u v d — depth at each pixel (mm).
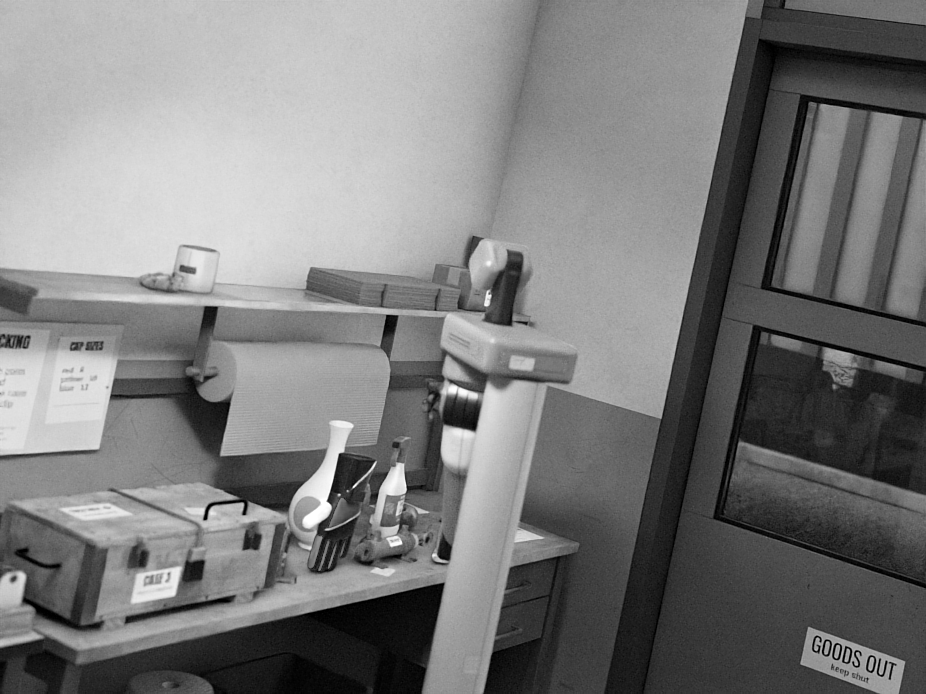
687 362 4069
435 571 3490
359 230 3894
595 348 4219
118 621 2685
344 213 3828
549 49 4405
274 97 3524
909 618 3814
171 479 3457
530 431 2727
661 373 4104
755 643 4021
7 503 2736
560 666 4170
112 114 3109
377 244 3971
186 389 3416
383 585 3296
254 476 3709
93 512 2779
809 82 4111
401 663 4323
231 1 3346
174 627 2748
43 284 2773
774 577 4013
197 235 3386
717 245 4073
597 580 4138
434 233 4189
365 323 3989
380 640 3713
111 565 2644
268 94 3504
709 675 4079
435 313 3811
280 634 3915
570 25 4376
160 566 2753
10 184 2919
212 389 3298
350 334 3941
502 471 2703
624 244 4206
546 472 4259
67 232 3062
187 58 3262
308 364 3482
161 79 3208
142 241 3245
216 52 3334
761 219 4142
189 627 2770
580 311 4257
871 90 4016
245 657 3807
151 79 3184
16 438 3017
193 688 3250
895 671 3816
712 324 4140
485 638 2723
